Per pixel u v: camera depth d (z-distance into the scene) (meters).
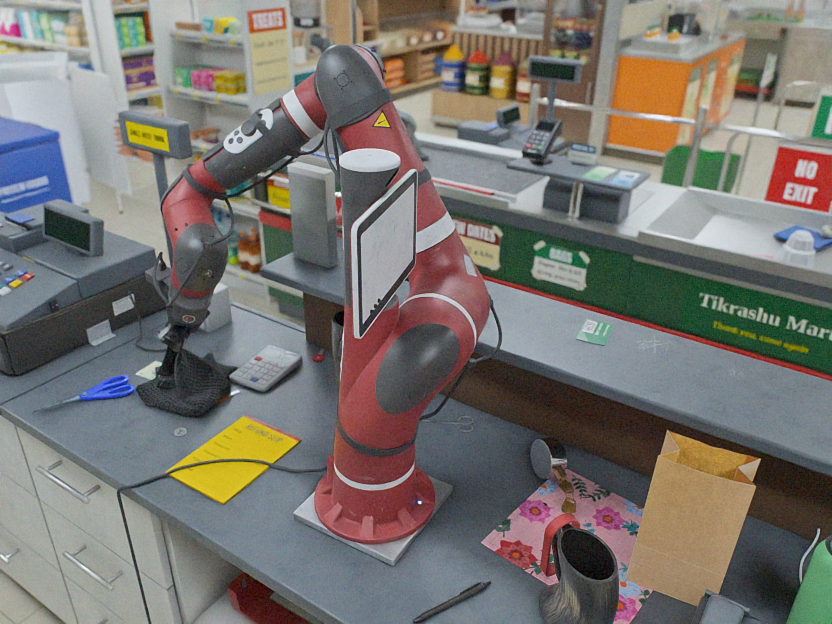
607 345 1.280
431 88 8.719
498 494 1.273
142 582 1.465
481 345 1.281
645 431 1.286
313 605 1.061
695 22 6.209
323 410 1.485
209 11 3.488
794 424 1.082
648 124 5.956
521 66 6.438
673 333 2.418
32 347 1.582
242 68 3.513
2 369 1.562
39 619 2.017
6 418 1.480
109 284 1.709
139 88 5.792
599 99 6.032
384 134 1.099
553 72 2.865
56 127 4.542
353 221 0.957
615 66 5.922
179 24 3.448
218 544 1.160
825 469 1.012
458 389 1.506
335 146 1.118
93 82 4.741
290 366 1.603
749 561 1.145
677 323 2.415
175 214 1.278
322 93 1.103
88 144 5.121
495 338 1.296
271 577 1.103
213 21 3.312
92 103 4.857
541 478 1.298
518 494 1.274
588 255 2.503
